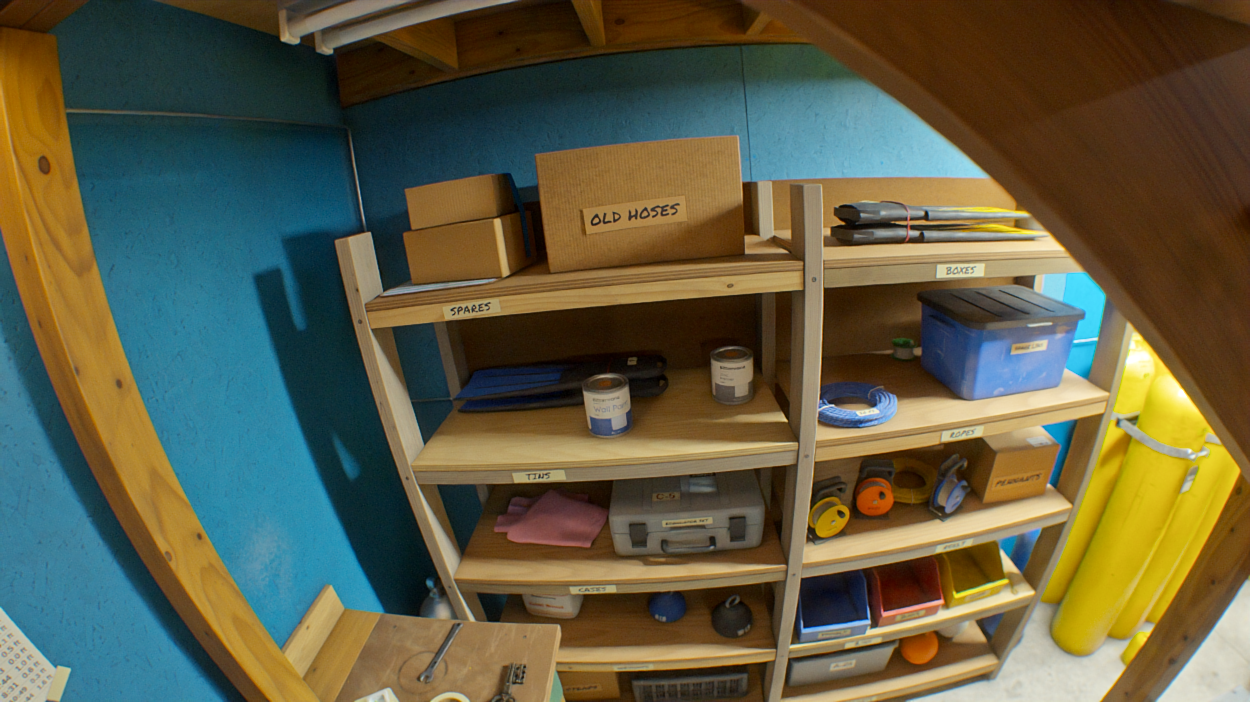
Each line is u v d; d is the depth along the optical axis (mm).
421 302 904
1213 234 239
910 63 226
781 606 1172
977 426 960
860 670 1392
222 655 591
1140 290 259
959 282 1306
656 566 1158
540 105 1261
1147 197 236
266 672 644
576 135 1287
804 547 1149
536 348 1422
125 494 474
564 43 1129
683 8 1089
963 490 1108
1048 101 224
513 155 1309
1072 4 200
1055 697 1171
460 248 949
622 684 1523
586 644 1316
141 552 516
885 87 254
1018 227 1102
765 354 1310
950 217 913
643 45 1199
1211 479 978
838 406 1103
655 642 1304
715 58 1202
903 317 1351
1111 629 1286
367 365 954
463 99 1256
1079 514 1413
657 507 1180
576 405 1265
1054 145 233
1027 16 208
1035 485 1110
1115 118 222
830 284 868
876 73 244
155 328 653
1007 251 825
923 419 988
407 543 1479
